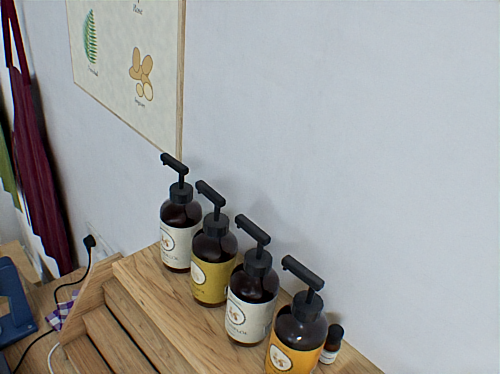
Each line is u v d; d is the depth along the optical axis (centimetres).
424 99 38.2
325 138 48.8
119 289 110.3
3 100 167.7
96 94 90.8
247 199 64.0
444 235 41.2
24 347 117.6
